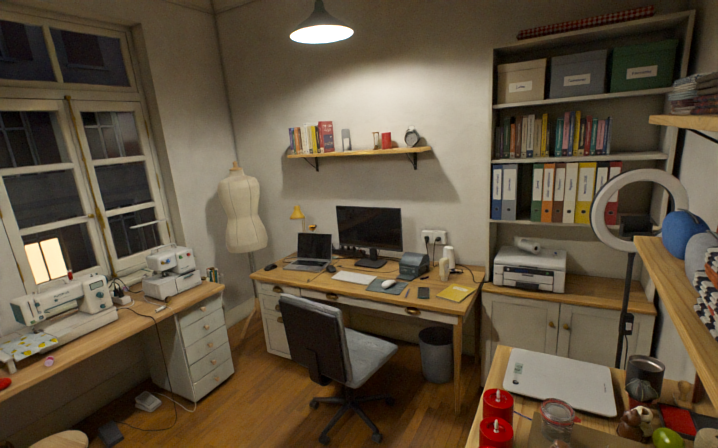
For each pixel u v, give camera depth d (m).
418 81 2.489
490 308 2.222
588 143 1.924
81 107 2.492
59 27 2.366
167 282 2.396
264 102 3.175
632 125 1.962
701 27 1.558
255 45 3.066
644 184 2.003
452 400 2.377
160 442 2.231
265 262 3.695
